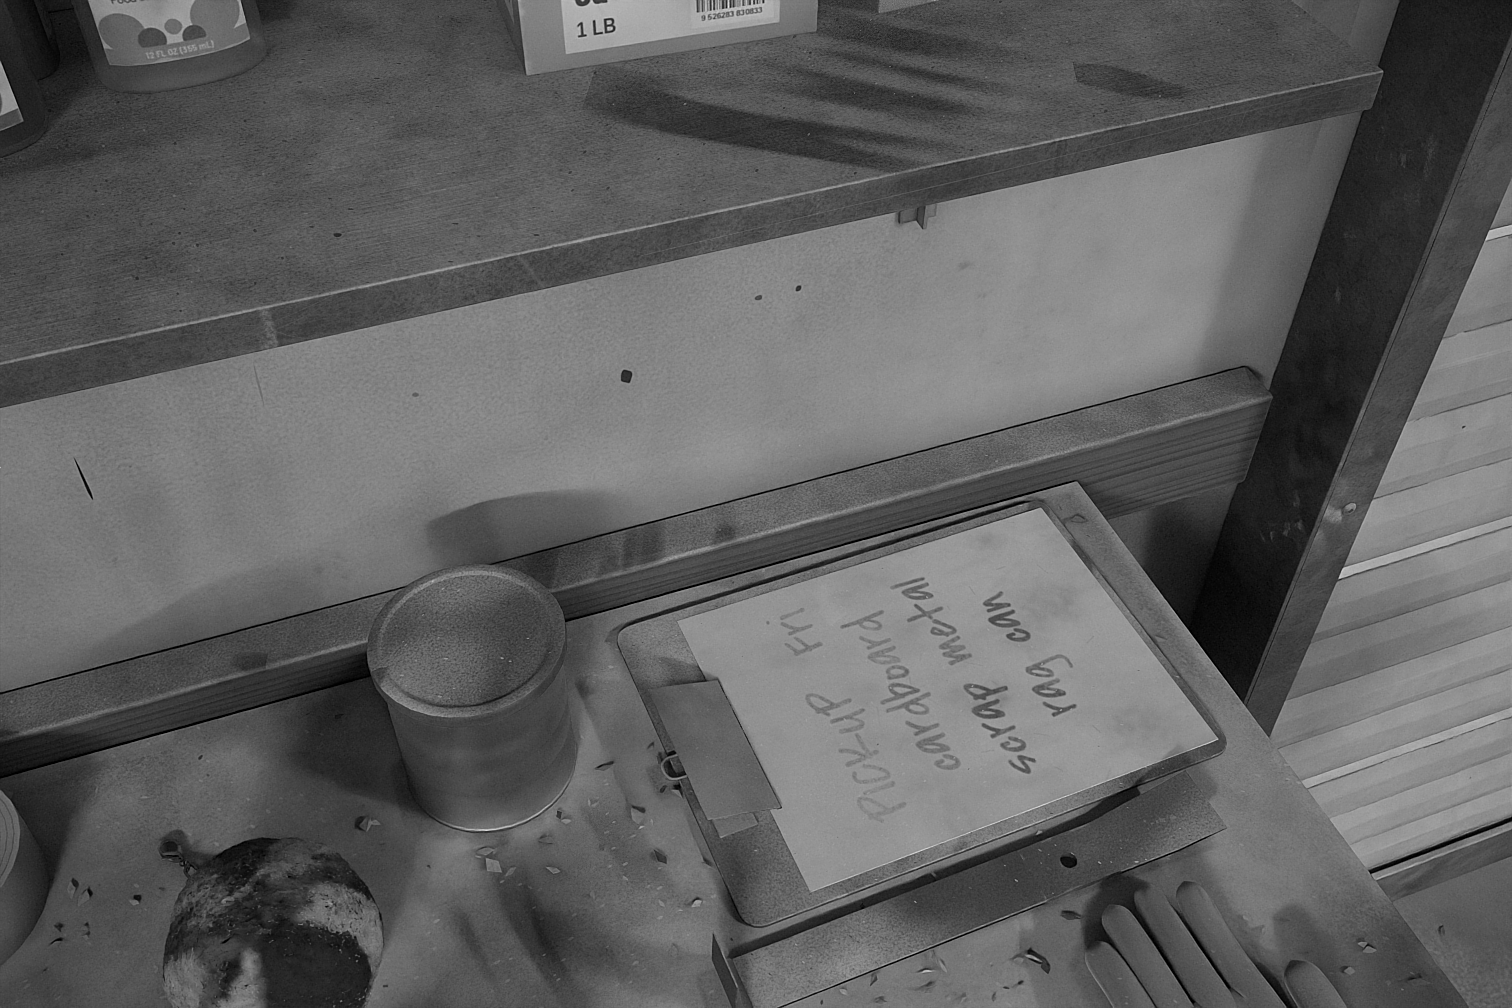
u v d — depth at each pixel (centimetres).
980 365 100.5
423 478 89.7
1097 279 98.8
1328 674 134.2
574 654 95.1
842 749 89.6
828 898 82.7
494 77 60.0
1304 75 60.4
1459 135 89.4
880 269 91.3
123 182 54.7
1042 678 93.4
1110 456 106.3
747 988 78.8
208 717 91.6
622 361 88.9
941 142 56.7
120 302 49.7
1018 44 62.0
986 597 98.1
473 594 83.3
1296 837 85.8
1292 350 110.0
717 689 92.4
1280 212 100.7
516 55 61.3
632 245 53.2
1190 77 60.2
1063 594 98.3
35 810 86.8
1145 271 100.0
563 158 55.9
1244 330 108.1
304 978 71.0
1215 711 92.1
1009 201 91.2
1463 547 128.1
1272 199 99.6
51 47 59.4
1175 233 98.5
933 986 79.2
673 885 83.6
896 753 89.4
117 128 57.3
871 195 55.5
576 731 90.9
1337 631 130.0
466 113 58.1
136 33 57.0
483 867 84.3
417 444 87.7
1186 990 77.9
